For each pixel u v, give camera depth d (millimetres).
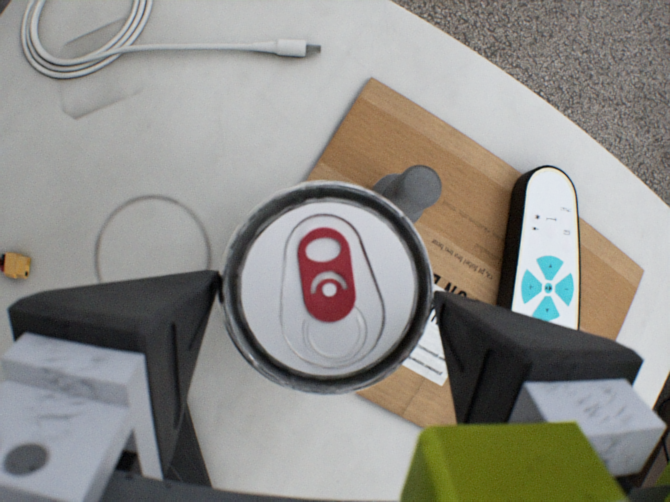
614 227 282
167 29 261
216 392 254
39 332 63
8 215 246
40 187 249
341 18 271
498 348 79
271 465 254
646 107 1123
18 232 246
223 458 252
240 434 254
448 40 277
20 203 247
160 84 259
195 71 261
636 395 64
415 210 208
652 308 283
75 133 253
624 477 62
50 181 250
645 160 1112
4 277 244
